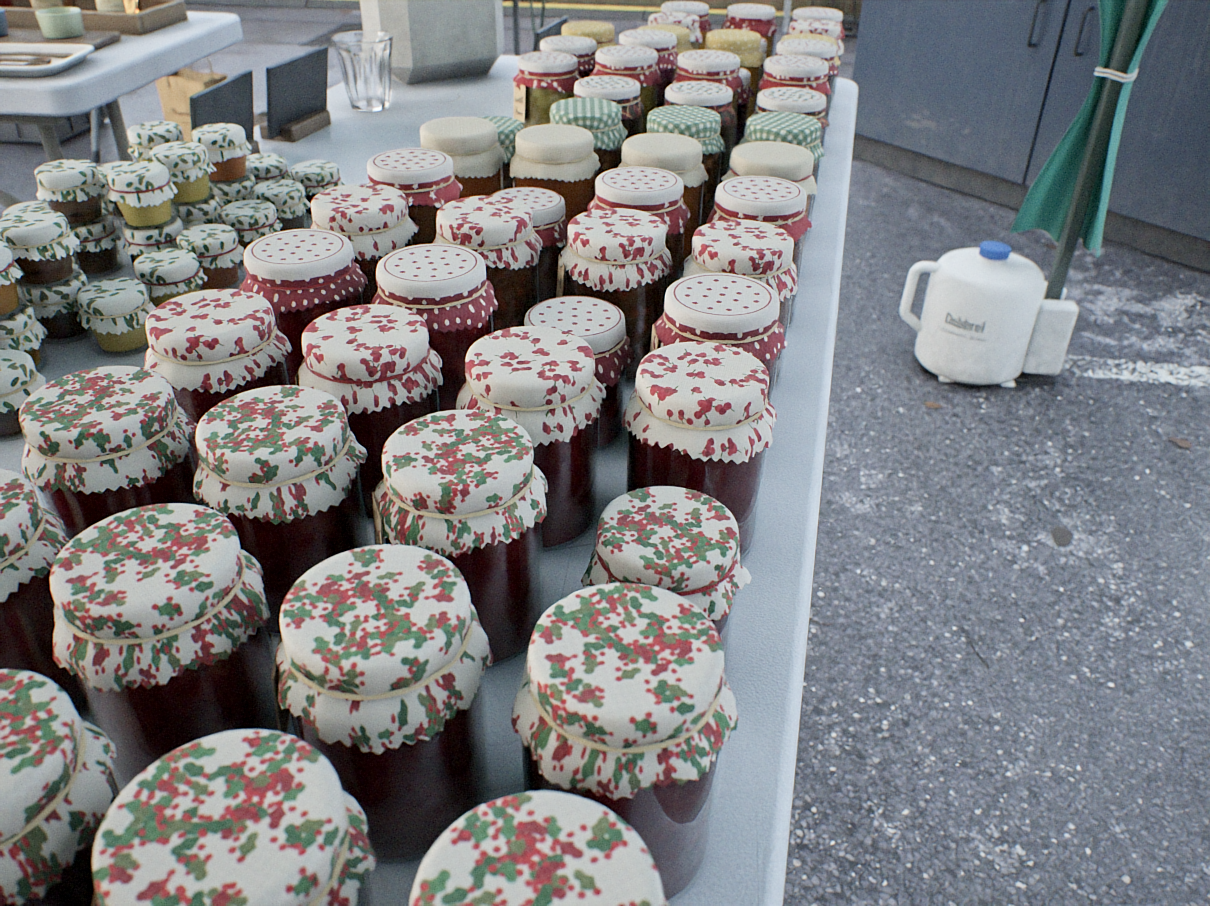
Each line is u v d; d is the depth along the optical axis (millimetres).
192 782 293
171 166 856
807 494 603
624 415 521
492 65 1502
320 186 967
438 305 604
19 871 294
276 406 475
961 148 3251
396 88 1432
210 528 395
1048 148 3012
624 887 267
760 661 485
